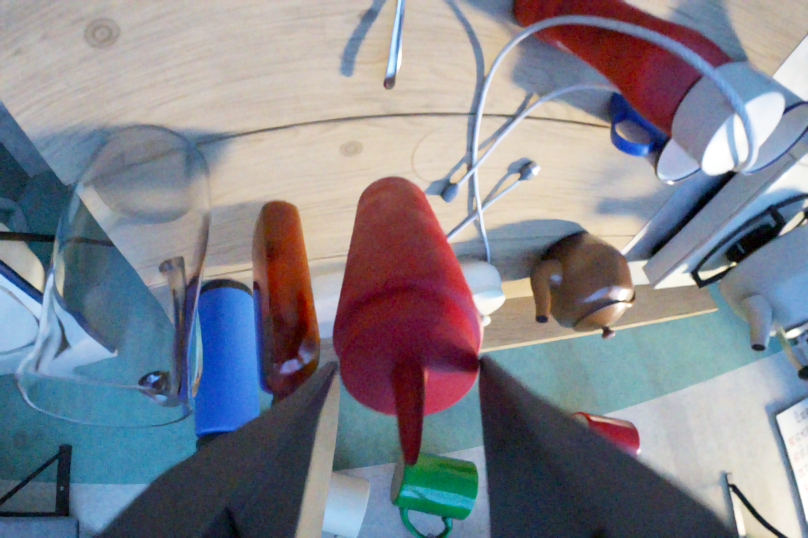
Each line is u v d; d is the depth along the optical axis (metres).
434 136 0.242
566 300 0.352
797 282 0.165
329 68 0.189
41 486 0.506
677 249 0.321
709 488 0.323
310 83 0.199
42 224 0.829
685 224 0.313
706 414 0.374
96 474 0.506
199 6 0.141
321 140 0.246
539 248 0.389
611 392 0.438
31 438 0.549
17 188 0.928
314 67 0.188
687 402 0.394
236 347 0.376
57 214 0.834
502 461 0.069
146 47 0.160
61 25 0.130
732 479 0.309
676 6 0.090
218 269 0.394
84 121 0.198
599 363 0.461
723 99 0.053
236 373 0.362
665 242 0.358
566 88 0.168
